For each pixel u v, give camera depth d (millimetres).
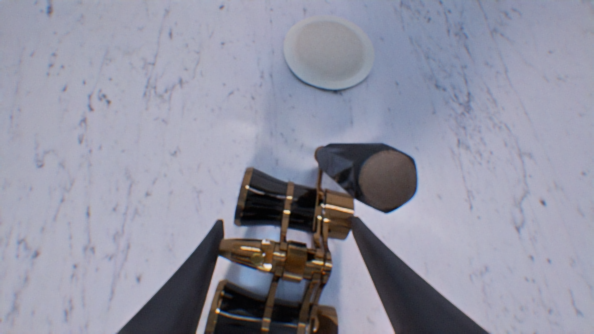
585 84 243
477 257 186
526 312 176
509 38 254
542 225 197
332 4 252
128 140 194
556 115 229
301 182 194
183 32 229
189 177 189
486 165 209
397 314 99
